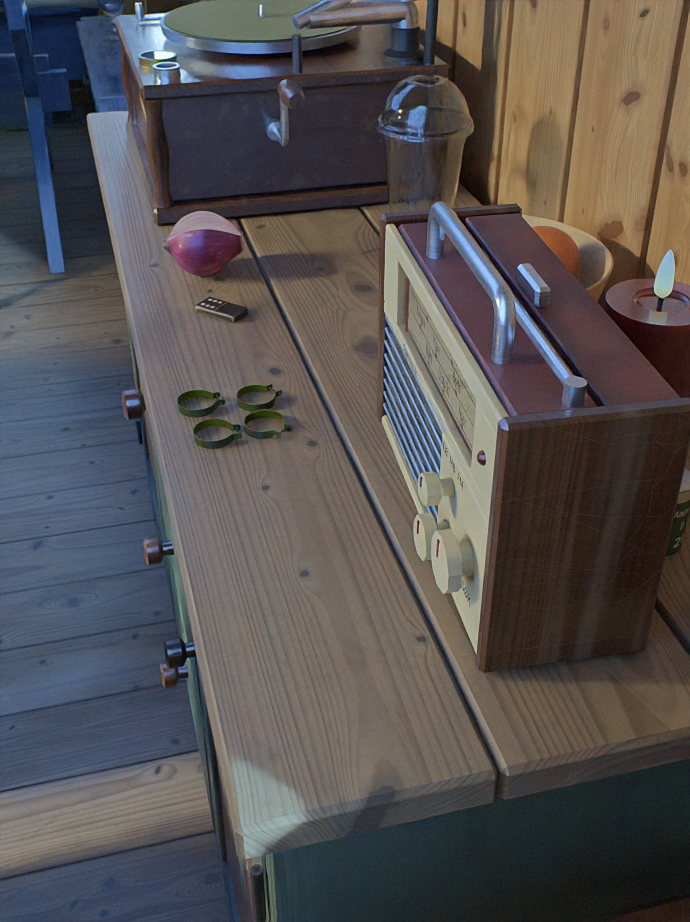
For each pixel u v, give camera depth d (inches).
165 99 46.38
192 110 46.93
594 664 25.85
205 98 46.79
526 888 27.39
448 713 24.55
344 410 35.58
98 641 67.68
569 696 24.99
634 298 29.41
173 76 46.18
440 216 27.01
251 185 49.48
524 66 46.22
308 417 35.21
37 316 105.52
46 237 114.97
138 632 68.34
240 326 40.65
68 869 54.15
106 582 72.38
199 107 46.93
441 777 23.05
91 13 144.18
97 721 62.20
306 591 28.05
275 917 25.29
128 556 74.67
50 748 60.56
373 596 27.88
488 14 49.25
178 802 57.49
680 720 24.39
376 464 32.94
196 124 47.30
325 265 45.32
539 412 22.07
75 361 97.94
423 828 24.83
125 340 101.34
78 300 108.57
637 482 22.83
